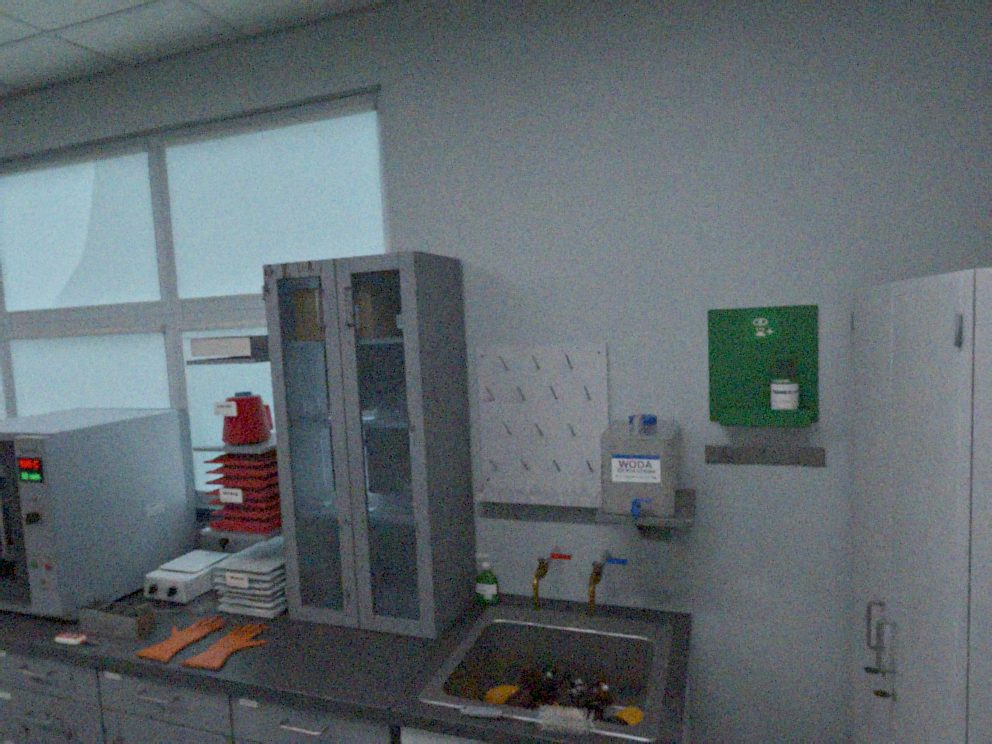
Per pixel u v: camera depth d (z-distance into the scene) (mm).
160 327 2624
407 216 2173
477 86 2046
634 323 1950
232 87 2364
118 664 1859
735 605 1929
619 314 1963
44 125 2706
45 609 2066
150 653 1857
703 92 1821
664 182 1881
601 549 2055
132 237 2652
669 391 1934
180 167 2532
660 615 1967
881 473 1437
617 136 1913
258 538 2023
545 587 2133
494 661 1972
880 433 1439
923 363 1127
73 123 2649
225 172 2461
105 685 1923
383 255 1813
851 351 1757
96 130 2610
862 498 1635
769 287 1812
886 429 1387
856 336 1673
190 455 2544
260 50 2308
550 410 2053
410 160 2150
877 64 1672
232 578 2085
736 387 1861
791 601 1874
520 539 2147
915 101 1652
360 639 1904
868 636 1441
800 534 1847
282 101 2297
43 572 2052
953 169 1638
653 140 1880
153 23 2170
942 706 1060
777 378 1752
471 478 2158
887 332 1365
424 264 1840
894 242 1698
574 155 1962
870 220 1712
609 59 1900
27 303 2903
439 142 2108
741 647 1935
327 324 1899
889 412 1360
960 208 1641
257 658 1822
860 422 1643
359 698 1601
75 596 2083
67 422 2261
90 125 2618
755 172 1796
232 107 2373
